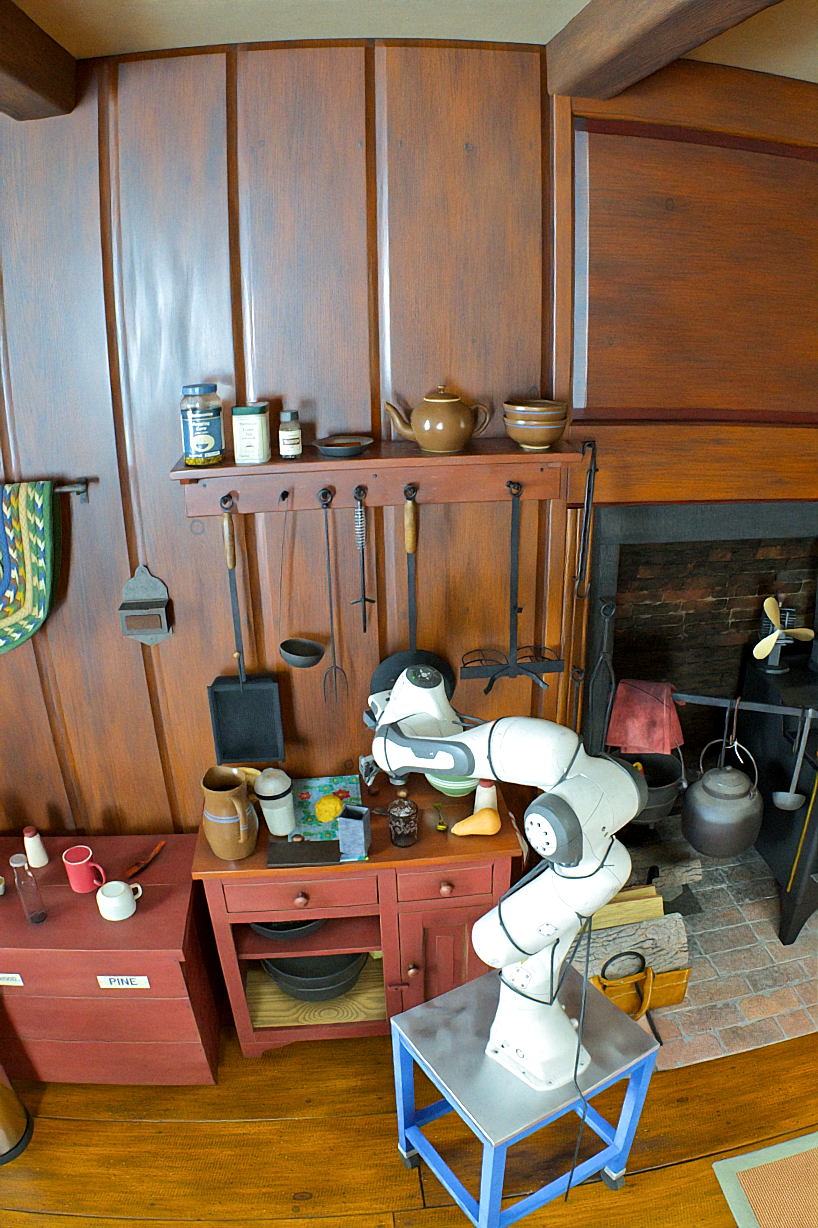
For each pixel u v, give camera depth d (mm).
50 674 2072
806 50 1493
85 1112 1914
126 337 1797
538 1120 1366
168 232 1724
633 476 2063
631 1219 1639
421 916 2025
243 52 1596
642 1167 1783
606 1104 1989
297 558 2046
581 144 1763
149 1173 1753
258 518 2003
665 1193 1700
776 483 2122
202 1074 2003
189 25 1432
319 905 1972
